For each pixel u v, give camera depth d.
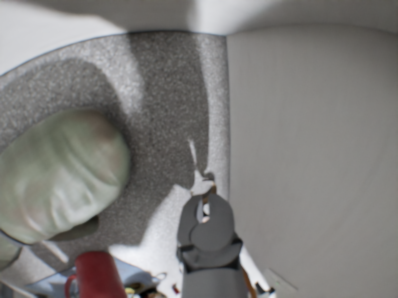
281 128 0.187
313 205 0.177
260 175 0.253
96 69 0.110
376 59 0.059
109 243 0.187
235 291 0.084
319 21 0.083
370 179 0.099
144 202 0.208
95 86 0.117
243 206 0.333
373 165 0.094
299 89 0.145
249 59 0.181
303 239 0.208
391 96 0.060
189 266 0.123
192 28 0.145
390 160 0.075
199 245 0.123
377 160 0.089
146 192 0.205
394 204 0.071
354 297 0.102
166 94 0.172
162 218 0.245
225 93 0.231
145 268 0.268
